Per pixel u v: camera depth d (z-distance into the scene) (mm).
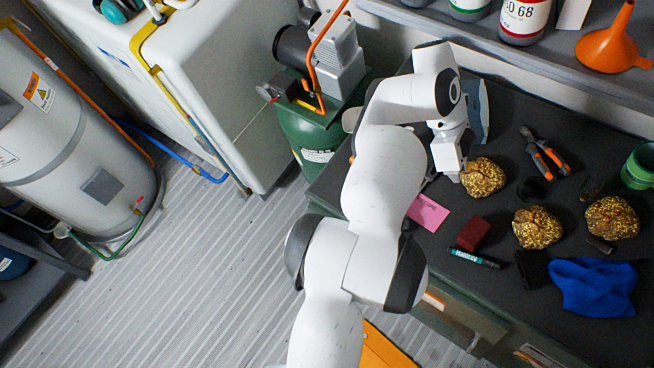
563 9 866
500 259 1148
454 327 1455
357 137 787
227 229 2222
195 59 1395
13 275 2062
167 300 2115
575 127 1272
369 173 645
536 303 1087
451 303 1224
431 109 864
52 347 2113
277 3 1575
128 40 1419
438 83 850
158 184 2413
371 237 649
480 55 1370
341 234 658
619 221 1101
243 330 1985
